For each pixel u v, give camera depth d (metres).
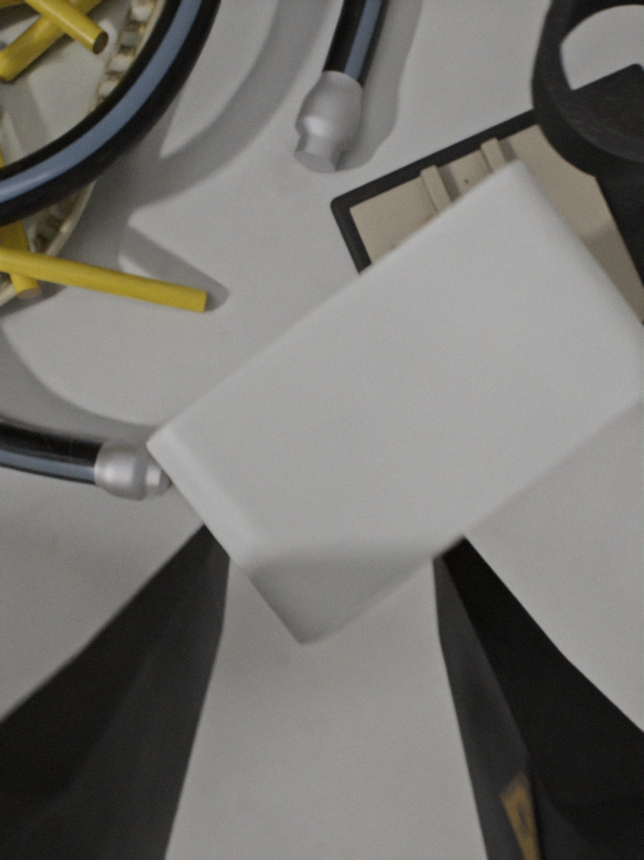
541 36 0.102
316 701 0.252
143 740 0.086
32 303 0.261
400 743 0.249
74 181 0.213
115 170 0.258
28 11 0.254
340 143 0.235
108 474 0.234
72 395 0.260
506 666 0.082
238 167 0.254
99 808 0.075
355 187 0.250
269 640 0.253
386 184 0.241
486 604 0.092
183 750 0.101
